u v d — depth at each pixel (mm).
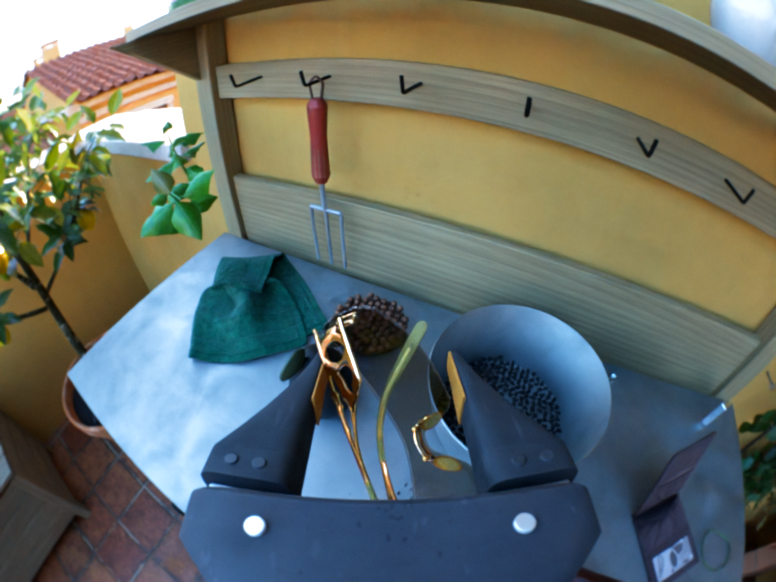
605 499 296
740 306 326
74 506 655
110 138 522
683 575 185
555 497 68
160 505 856
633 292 385
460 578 50
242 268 525
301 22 379
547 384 422
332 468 340
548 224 426
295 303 530
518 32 292
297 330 482
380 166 486
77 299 1043
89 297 1106
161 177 309
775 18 69
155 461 310
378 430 137
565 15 216
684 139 247
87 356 406
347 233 552
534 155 378
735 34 108
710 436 238
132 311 493
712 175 248
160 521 808
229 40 435
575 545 54
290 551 56
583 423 329
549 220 422
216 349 445
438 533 62
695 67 212
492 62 329
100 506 768
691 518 243
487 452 92
